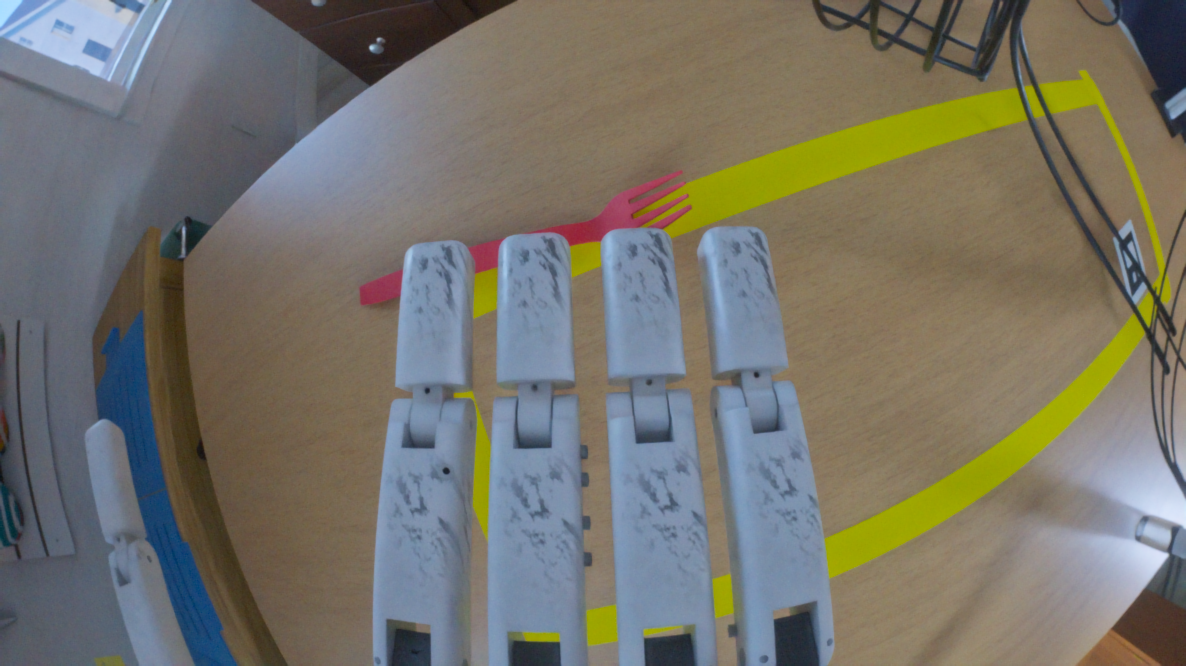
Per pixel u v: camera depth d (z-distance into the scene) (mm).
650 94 232
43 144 251
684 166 225
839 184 204
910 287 192
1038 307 166
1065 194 151
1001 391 172
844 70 205
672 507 68
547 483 71
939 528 175
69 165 361
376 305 266
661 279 85
